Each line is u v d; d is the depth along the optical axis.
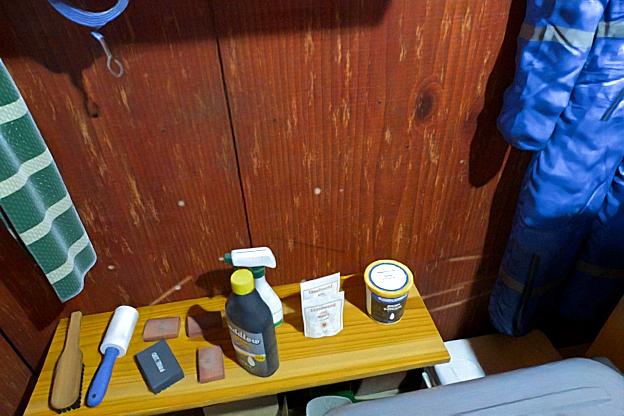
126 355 0.911
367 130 0.832
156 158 0.793
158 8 0.644
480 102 0.837
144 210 0.858
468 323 1.293
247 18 0.674
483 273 1.160
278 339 0.928
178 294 1.015
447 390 0.601
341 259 1.037
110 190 0.817
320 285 0.914
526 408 0.568
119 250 0.907
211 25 0.671
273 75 0.736
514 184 0.983
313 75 0.748
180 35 0.673
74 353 0.879
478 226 1.046
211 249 0.949
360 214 0.960
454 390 0.600
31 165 0.682
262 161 0.834
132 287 0.977
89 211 0.837
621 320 0.709
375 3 0.693
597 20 0.637
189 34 0.674
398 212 0.975
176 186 0.836
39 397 0.842
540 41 0.691
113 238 0.886
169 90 0.722
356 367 0.868
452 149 0.894
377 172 0.897
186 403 0.821
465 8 0.721
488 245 1.094
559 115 0.770
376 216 0.971
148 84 0.710
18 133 0.652
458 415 0.564
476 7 0.723
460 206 0.996
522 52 0.715
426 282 1.143
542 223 0.885
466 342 1.252
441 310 1.230
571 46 0.654
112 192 0.821
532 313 1.060
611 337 0.734
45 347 1.049
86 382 0.863
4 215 0.684
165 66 0.697
